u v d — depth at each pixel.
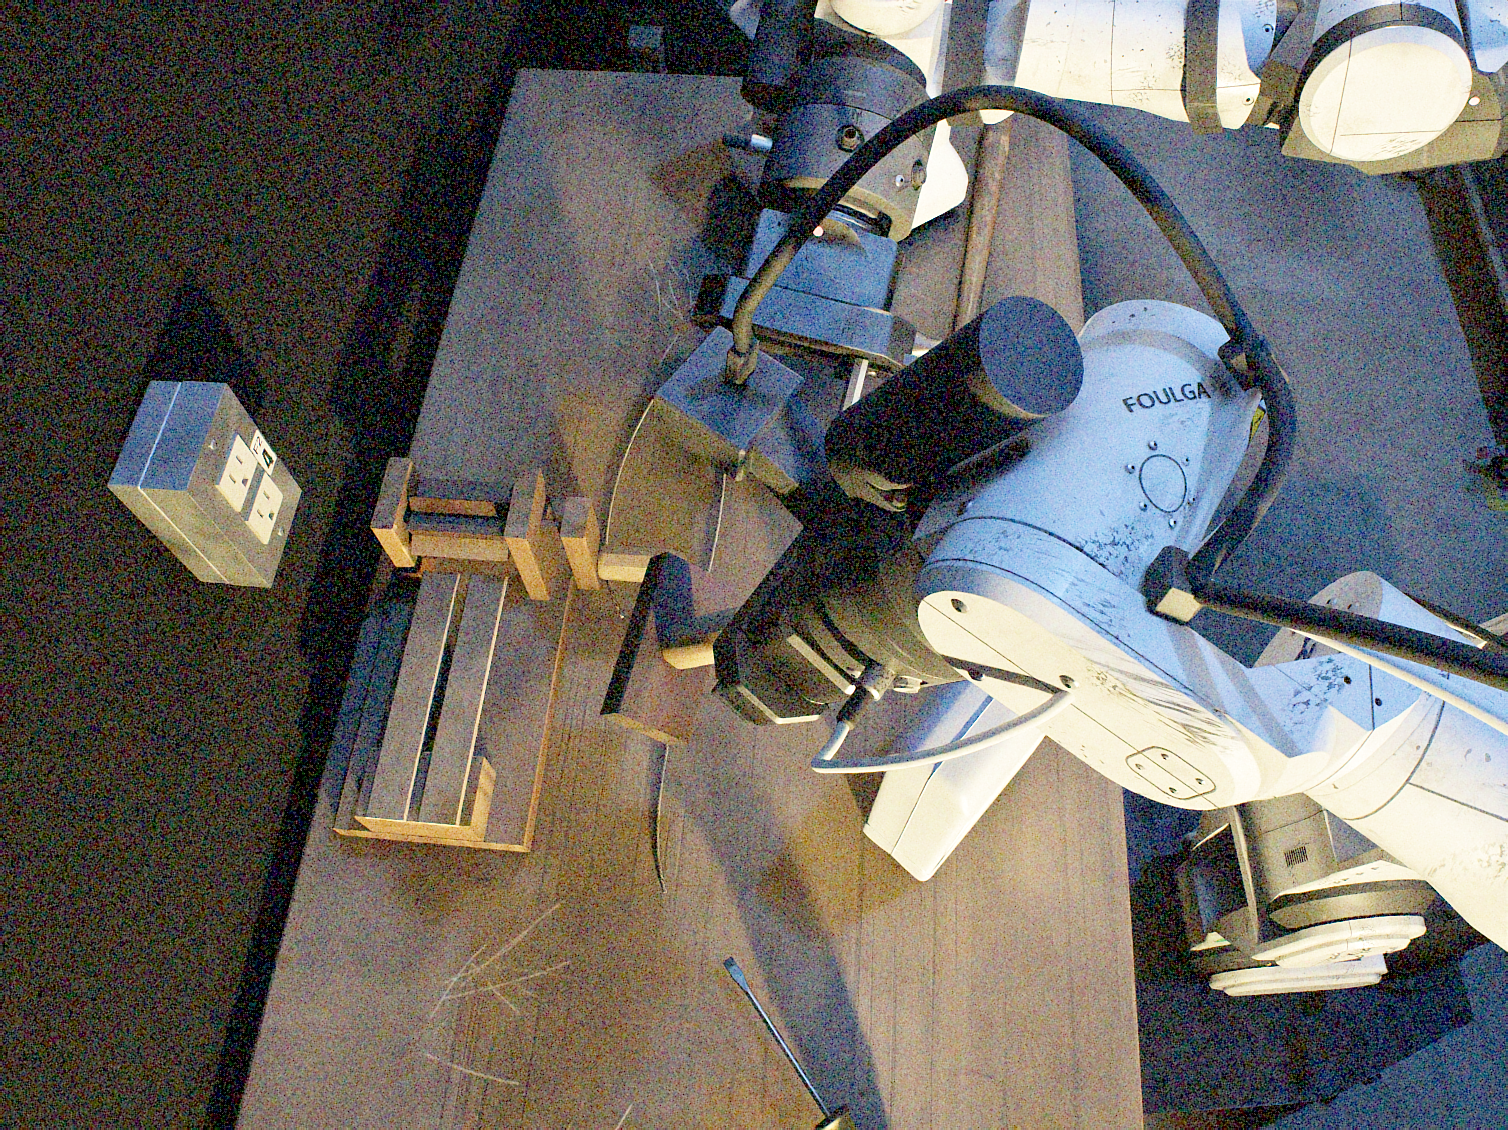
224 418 0.585
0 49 0.453
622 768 0.798
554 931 0.743
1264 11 0.542
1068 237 1.044
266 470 0.636
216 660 0.679
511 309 1.003
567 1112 0.689
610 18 1.738
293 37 0.714
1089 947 0.736
